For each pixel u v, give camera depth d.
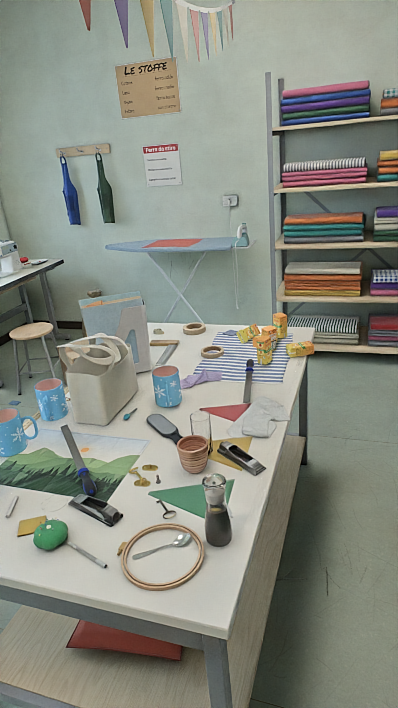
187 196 3.952
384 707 1.456
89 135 3.998
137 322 1.894
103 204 4.091
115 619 1.081
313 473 2.479
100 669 1.455
